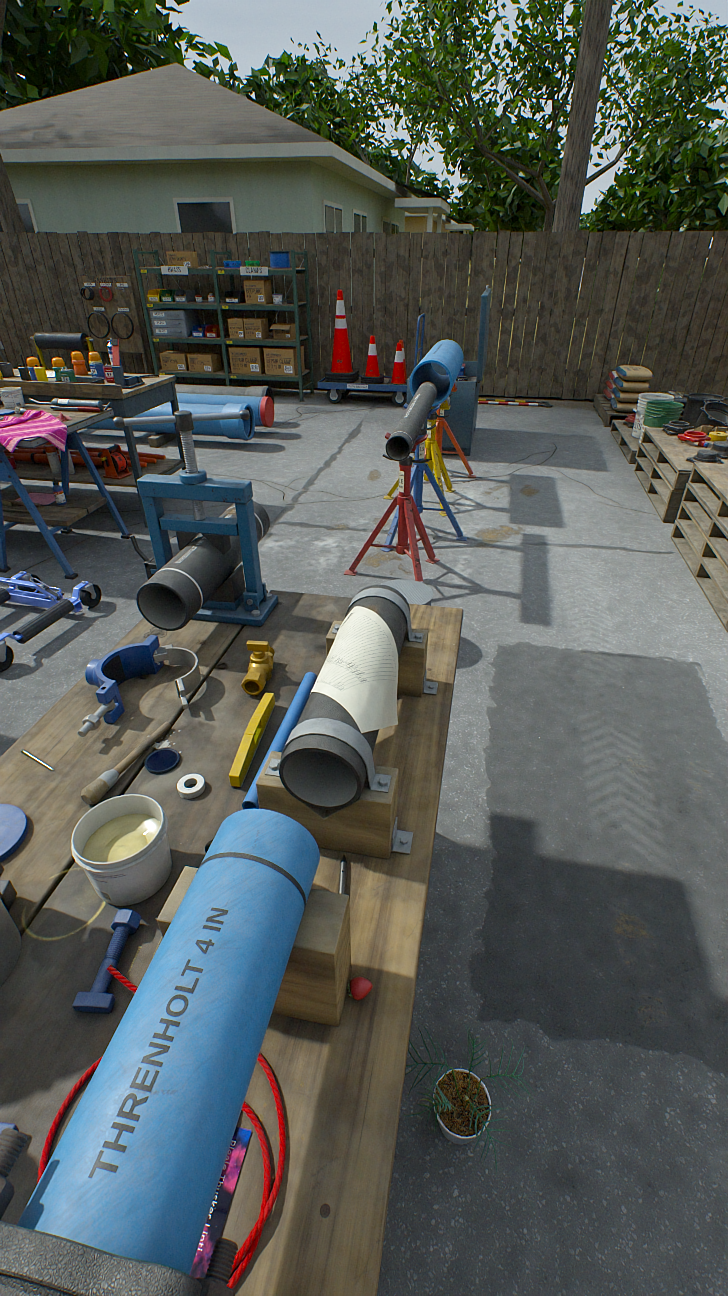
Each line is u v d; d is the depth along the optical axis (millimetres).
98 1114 424
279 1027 698
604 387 7451
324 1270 532
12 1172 589
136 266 7131
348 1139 610
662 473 4309
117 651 1223
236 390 6404
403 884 857
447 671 1298
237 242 7363
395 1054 675
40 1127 618
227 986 502
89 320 7768
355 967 757
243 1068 482
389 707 987
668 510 4112
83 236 7662
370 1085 650
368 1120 624
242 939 535
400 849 903
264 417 5963
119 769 1020
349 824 864
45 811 967
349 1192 576
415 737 1119
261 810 651
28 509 3212
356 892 846
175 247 7525
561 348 7311
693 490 3637
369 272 7265
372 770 851
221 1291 428
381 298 7390
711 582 3364
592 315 7067
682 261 6636
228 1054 473
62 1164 405
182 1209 401
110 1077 445
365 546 3358
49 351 8559
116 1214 379
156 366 7729
